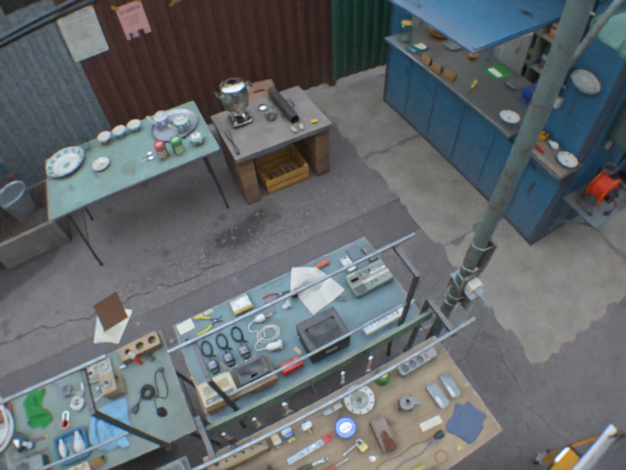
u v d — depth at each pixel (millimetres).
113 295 3051
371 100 4371
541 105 998
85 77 3135
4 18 2449
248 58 3789
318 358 1923
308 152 3678
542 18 1914
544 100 982
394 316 2052
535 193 2911
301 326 1921
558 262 3081
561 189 2655
